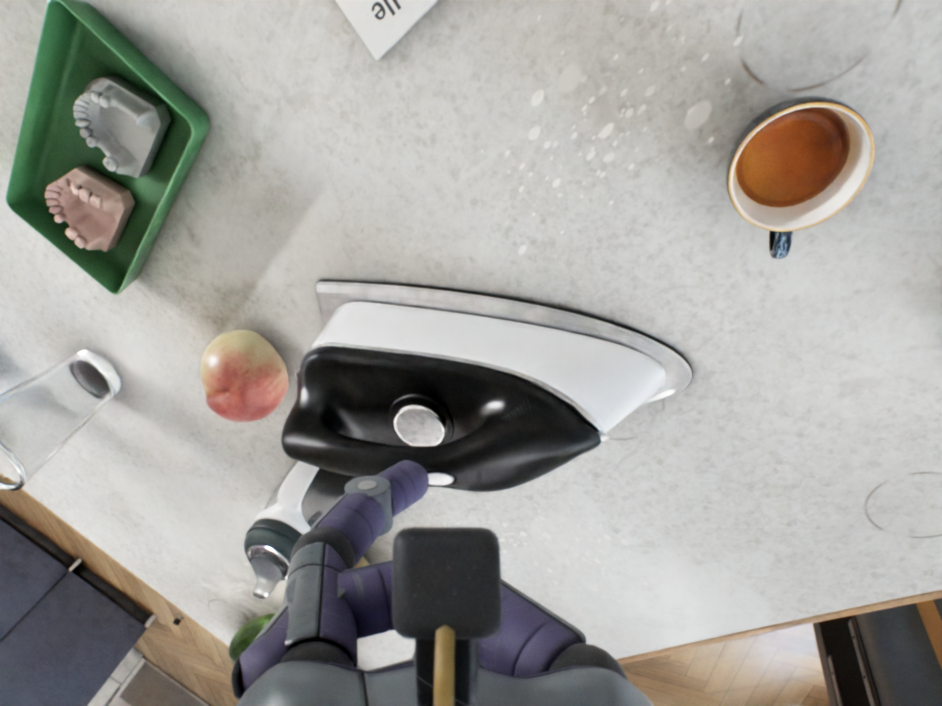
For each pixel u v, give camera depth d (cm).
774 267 39.0
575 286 44.3
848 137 31.5
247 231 50.8
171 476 76.8
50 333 67.7
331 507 23.6
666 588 59.7
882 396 41.7
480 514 62.1
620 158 38.2
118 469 80.1
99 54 45.5
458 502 62.1
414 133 41.5
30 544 294.9
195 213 51.5
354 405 44.5
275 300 54.3
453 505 62.6
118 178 51.7
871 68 31.9
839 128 31.4
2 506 300.5
